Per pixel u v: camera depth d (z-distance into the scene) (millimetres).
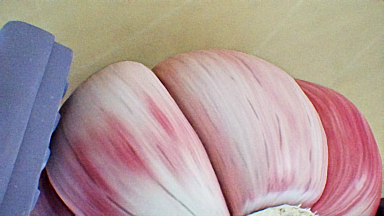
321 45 167
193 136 127
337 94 151
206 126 132
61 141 131
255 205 130
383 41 171
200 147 127
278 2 160
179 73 139
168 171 123
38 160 113
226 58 139
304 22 163
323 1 162
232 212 132
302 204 135
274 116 131
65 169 129
